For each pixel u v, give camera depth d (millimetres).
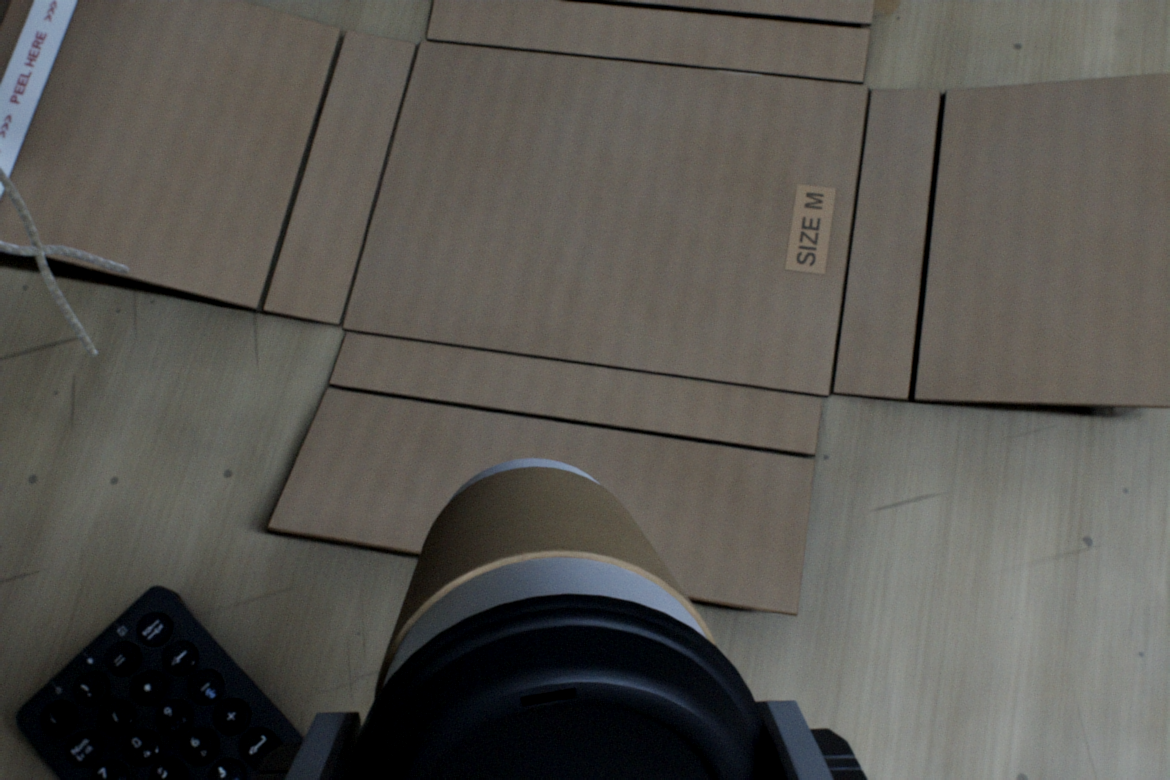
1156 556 550
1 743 570
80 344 639
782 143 639
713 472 569
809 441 577
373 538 553
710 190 633
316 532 556
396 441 586
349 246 640
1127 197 573
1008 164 604
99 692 557
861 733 536
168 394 625
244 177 645
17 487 614
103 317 644
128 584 591
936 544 561
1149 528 555
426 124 663
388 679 186
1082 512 560
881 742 534
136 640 565
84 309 647
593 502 240
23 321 647
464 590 201
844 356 594
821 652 549
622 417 590
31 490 613
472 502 245
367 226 647
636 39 667
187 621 567
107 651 564
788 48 656
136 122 641
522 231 635
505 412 604
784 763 181
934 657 544
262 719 552
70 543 601
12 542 604
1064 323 562
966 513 565
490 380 604
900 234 610
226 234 634
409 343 618
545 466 266
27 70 635
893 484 573
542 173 646
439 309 624
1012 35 652
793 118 643
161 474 610
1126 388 540
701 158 640
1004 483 568
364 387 607
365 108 667
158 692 556
